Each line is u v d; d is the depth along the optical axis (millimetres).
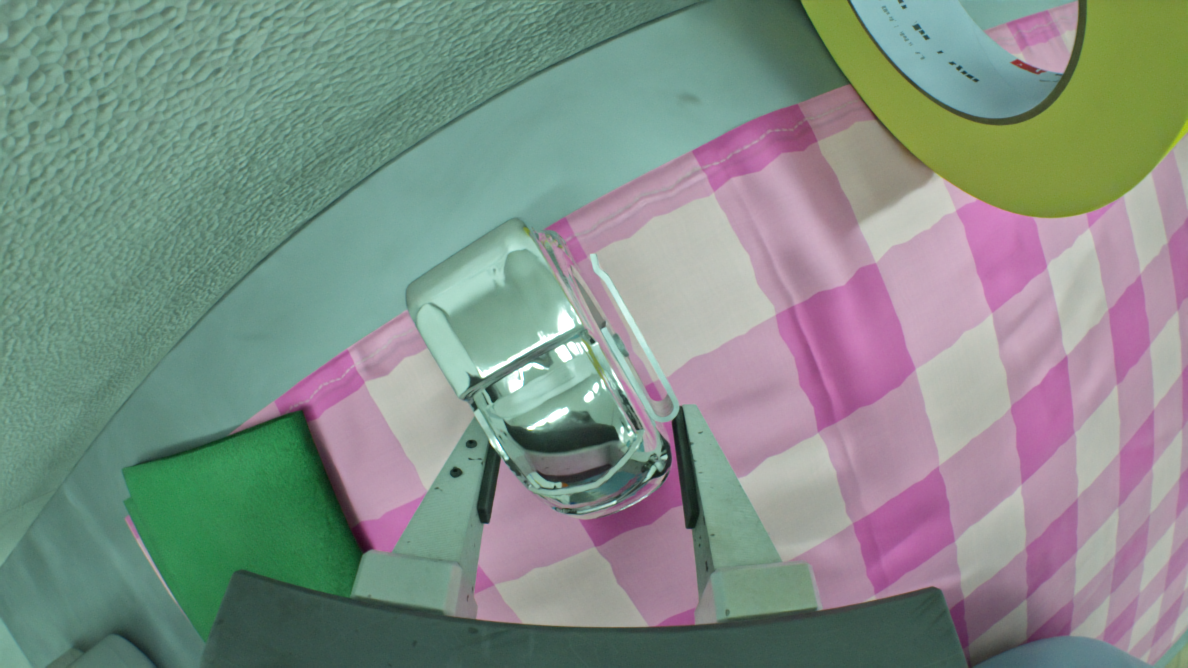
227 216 153
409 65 143
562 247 121
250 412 158
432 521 86
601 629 55
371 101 150
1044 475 155
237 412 158
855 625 53
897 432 152
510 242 82
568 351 87
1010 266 145
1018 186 90
